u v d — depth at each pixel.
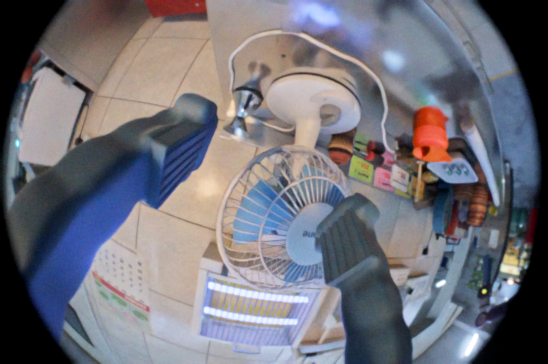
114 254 0.363
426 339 0.747
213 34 0.150
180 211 0.421
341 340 0.462
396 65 0.120
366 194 0.520
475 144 0.109
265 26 0.131
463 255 0.838
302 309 0.407
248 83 0.257
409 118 0.192
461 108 0.103
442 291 0.907
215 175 0.441
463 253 0.849
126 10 0.235
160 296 0.389
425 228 0.591
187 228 0.422
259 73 0.223
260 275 0.347
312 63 0.174
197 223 0.428
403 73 0.124
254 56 0.186
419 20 0.053
